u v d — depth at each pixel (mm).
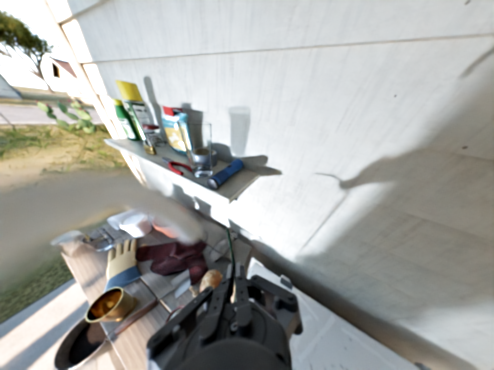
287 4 221
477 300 306
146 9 354
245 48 280
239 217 663
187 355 72
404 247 324
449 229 267
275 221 529
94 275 493
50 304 900
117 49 485
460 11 154
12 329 791
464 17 154
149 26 373
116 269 499
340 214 369
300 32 228
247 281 136
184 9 306
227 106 374
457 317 345
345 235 401
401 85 205
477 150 197
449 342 398
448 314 353
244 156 436
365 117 242
